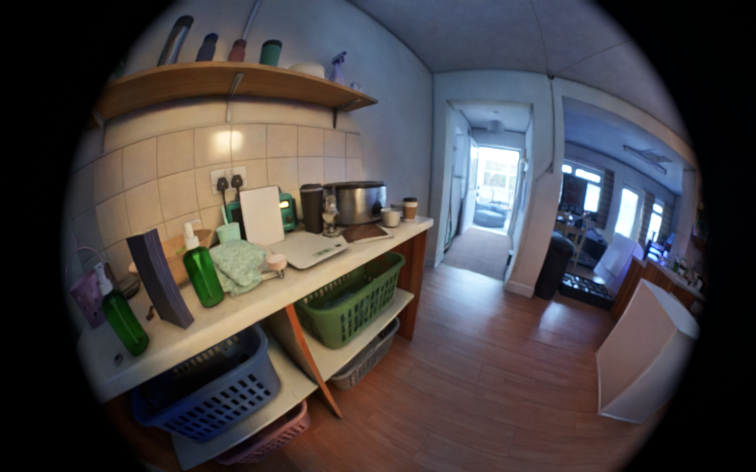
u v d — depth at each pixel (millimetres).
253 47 298
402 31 761
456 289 1852
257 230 488
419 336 1283
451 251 2803
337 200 665
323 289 969
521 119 2071
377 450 531
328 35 503
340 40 569
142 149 154
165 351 115
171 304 148
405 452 518
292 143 660
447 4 386
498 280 1982
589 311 1181
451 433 591
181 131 263
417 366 1035
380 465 452
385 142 1176
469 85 1280
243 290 291
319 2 316
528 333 1165
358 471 414
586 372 606
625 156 983
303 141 699
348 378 780
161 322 154
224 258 294
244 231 500
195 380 316
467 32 635
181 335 156
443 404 766
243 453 251
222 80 250
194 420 156
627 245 1026
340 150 888
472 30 594
